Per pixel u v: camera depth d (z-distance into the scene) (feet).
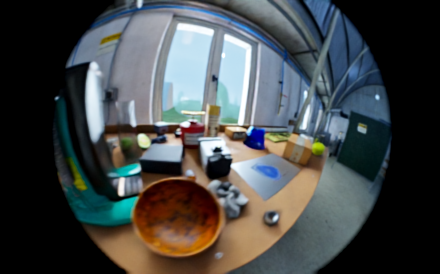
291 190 0.625
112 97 1.041
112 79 0.971
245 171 0.923
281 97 3.122
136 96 1.451
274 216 0.391
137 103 1.511
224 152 0.838
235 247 0.235
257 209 0.488
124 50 0.847
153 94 1.737
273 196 0.592
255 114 3.000
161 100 1.901
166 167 0.691
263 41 2.218
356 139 2.397
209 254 0.189
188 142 1.226
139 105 1.548
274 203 0.521
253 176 0.848
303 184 0.668
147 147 1.072
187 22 1.324
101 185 0.167
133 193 0.357
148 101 1.625
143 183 0.528
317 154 1.326
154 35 1.065
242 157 1.219
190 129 1.183
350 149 2.964
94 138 0.172
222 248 0.229
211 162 0.698
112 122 1.271
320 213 1.545
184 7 0.836
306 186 0.630
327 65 2.283
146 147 0.997
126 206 0.246
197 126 1.239
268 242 0.236
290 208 0.442
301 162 1.029
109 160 0.300
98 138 0.210
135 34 0.787
